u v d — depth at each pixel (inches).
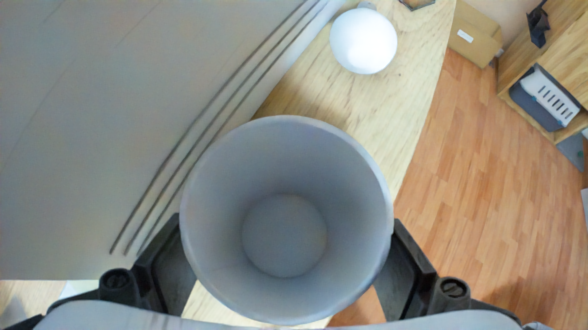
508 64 43.04
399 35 9.93
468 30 42.20
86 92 2.55
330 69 9.09
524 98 41.19
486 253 34.25
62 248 3.06
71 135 2.60
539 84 36.24
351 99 8.68
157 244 3.14
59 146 2.47
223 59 5.11
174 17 3.25
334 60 9.24
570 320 28.12
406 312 2.91
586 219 35.35
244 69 5.96
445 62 47.15
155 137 4.41
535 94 38.27
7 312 5.41
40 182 2.34
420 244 35.05
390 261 3.57
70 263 3.33
